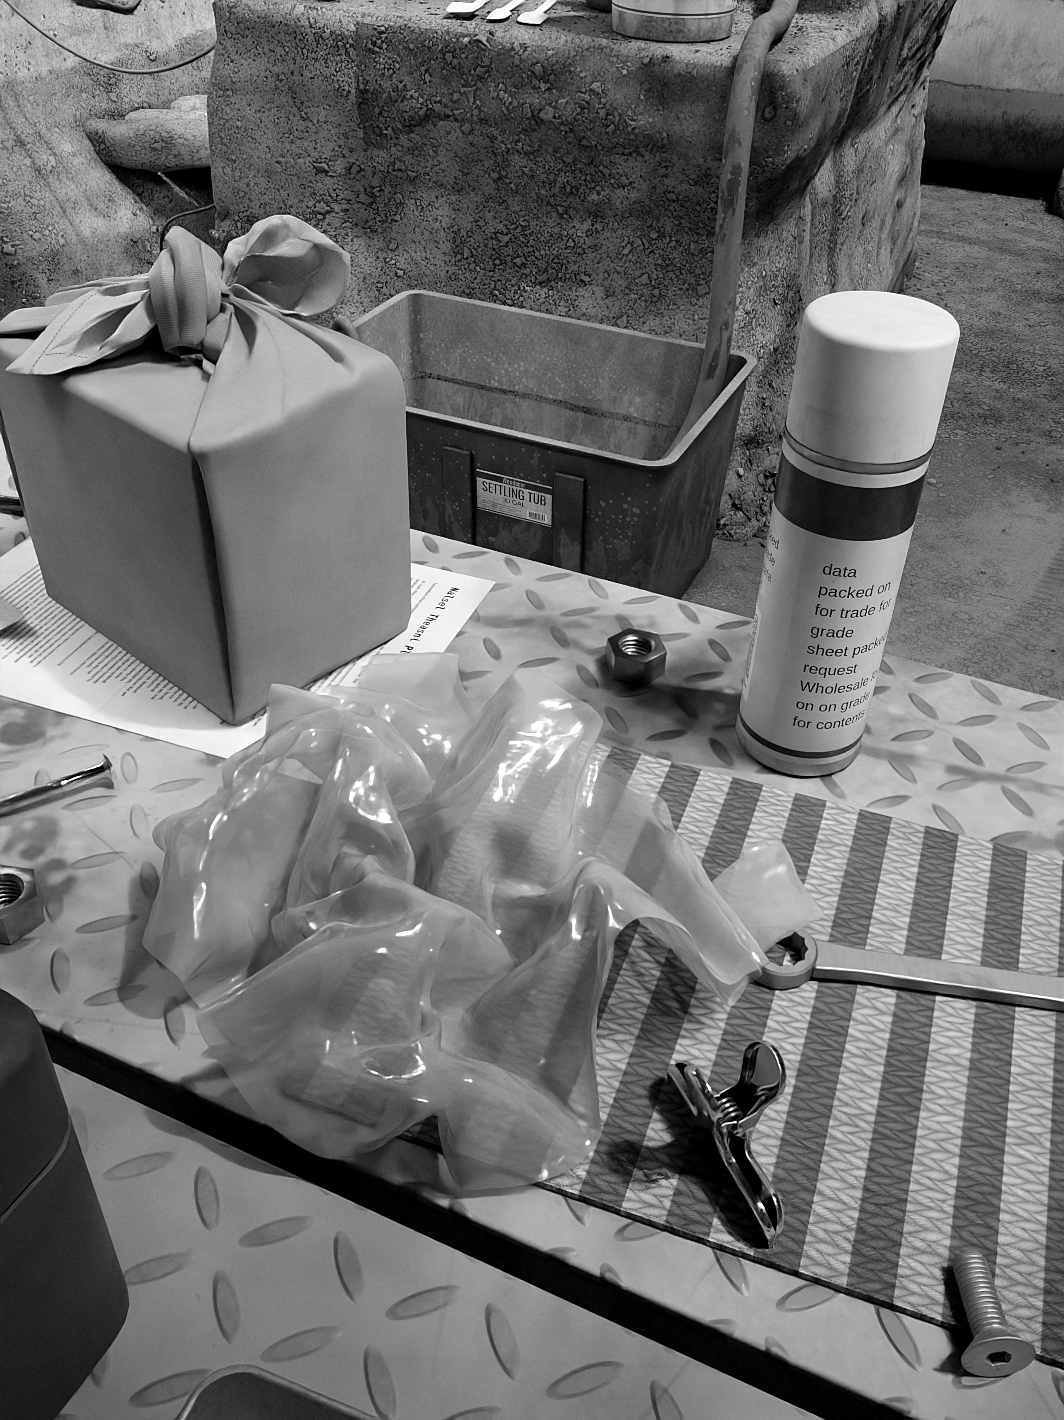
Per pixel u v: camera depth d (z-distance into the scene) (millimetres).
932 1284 428
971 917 563
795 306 2563
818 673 602
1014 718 687
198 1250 434
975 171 4822
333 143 2456
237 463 567
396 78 2321
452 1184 457
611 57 2155
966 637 2276
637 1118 476
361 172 2498
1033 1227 445
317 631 661
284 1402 372
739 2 2438
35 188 2951
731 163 2062
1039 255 4032
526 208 2413
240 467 569
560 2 2469
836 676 602
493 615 753
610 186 2304
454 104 2306
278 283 632
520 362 2443
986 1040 510
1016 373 3258
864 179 2930
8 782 622
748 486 2540
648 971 534
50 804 611
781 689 616
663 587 2171
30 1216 341
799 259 2594
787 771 640
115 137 3076
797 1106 483
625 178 2273
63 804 611
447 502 2108
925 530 2586
